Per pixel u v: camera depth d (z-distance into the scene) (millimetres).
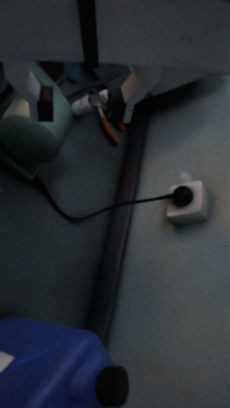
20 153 458
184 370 456
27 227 533
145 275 615
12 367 314
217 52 129
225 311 471
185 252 586
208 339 462
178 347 486
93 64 130
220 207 590
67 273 599
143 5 108
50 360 307
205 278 528
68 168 654
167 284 571
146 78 148
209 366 436
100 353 329
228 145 663
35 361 313
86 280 644
